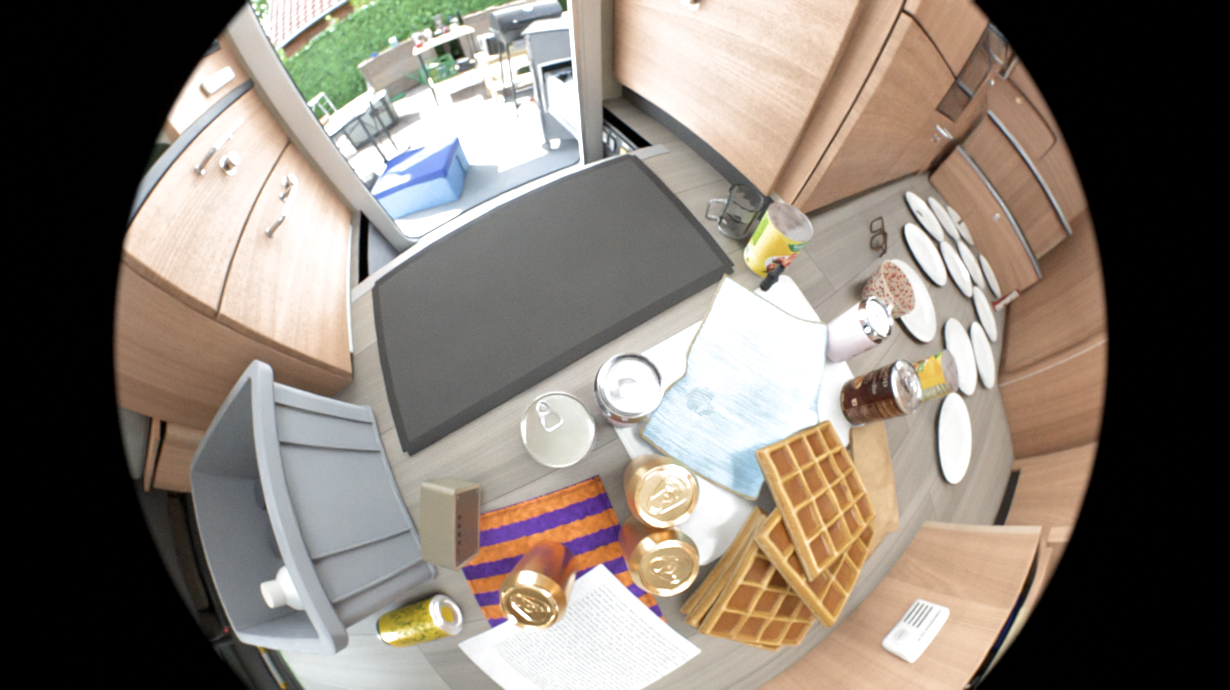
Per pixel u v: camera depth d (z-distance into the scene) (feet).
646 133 1.800
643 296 1.324
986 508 0.778
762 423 1.140
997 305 1.268
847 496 0.839
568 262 1.384
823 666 0.568
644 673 0.761
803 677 0.577
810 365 1.171
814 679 0.525
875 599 0.728
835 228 1.547
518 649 0.791
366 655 0.634
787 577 0.661
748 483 1.057
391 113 6.450
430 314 1.296
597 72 1.629
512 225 1.466
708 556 0.965
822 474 0.883
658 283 1.346
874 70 0.423
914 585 0.590
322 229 1.158
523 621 0.585
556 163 5.543
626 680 0.746
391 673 0.618
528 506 1.034
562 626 0.850
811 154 0.920
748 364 1.226
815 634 0.759
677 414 1.160
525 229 1.453
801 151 0.958
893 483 0.948
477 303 1.313
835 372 1.215
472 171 5.570
